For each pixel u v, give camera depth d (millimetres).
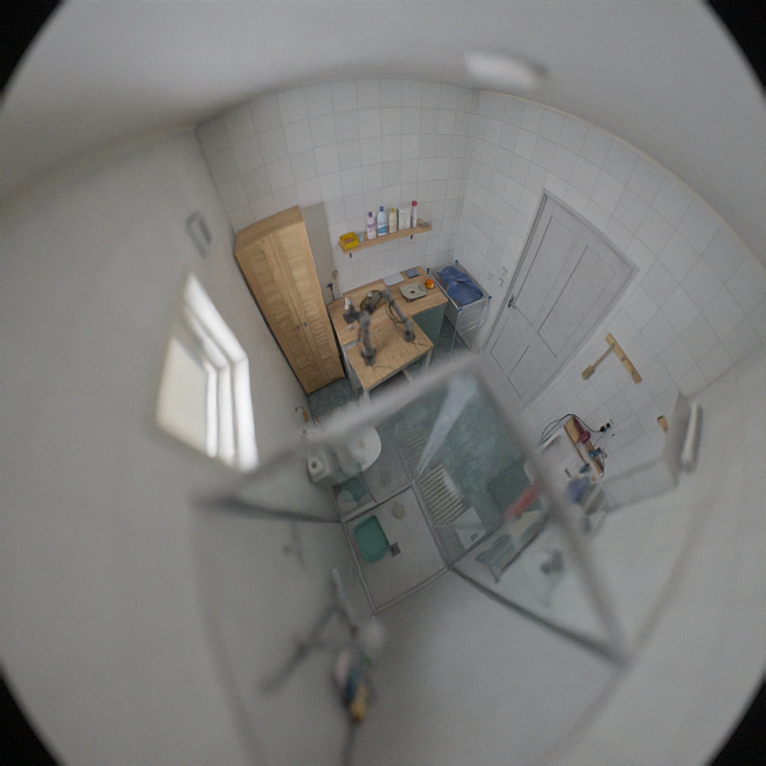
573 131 810
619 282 998
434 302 2266
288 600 617
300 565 838
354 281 2339
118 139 203
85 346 194
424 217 2113
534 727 211
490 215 1882
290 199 1449
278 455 466
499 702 343
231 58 212
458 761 223
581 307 1384
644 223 665
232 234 1321
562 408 1802
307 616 676
